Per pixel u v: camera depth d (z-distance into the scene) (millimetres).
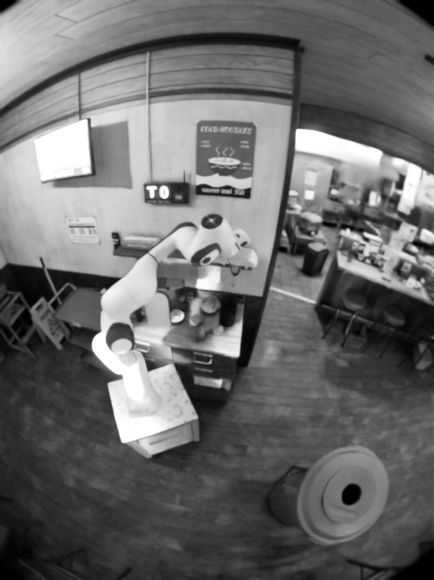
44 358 1951
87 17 229
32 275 1879
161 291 1202
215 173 1056
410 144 1274
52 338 1981
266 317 2625
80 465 1164
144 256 708
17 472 898
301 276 3363
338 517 484
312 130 1794
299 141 2577
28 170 1146
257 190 1079
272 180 1028
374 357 2061
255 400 1778
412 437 1174
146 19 348
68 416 1497
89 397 1692
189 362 1361
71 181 1188
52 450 1197
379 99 807
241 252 804
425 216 3816
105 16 261
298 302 2856
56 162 955
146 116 900
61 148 890
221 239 674
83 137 825
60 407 1549
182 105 847
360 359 2062
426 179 1826
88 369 1934
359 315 2433
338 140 2397
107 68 699
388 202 4951
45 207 1340
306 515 548
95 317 1472
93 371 1924
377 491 534
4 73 324
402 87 478
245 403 1756
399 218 4740
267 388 1872
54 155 928
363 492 555
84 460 1208
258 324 1671
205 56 651
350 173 4840
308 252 3201
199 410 1700
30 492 800
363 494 546
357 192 5112
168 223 1294
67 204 1304
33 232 1515
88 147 858
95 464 1203
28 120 882
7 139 962
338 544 583
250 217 1182
